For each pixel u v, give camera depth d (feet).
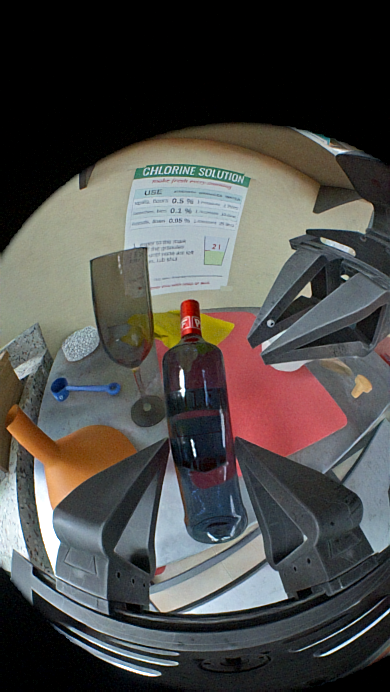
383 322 0.230
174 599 1.606
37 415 0.678
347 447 0.910
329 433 0.929
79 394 0.770
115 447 0.566
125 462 0.202
